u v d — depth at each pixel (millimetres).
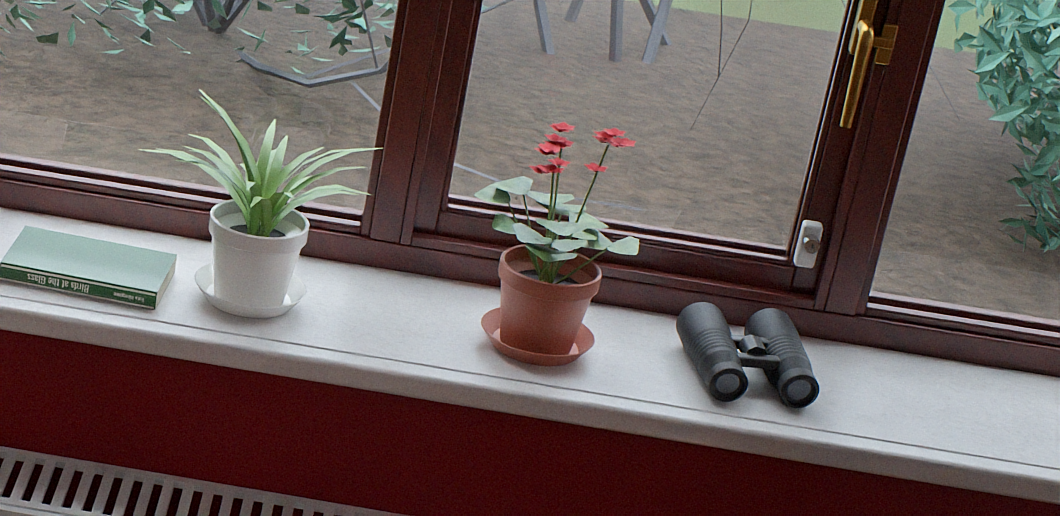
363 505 2843
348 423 2805
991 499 2723
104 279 2817
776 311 2851
